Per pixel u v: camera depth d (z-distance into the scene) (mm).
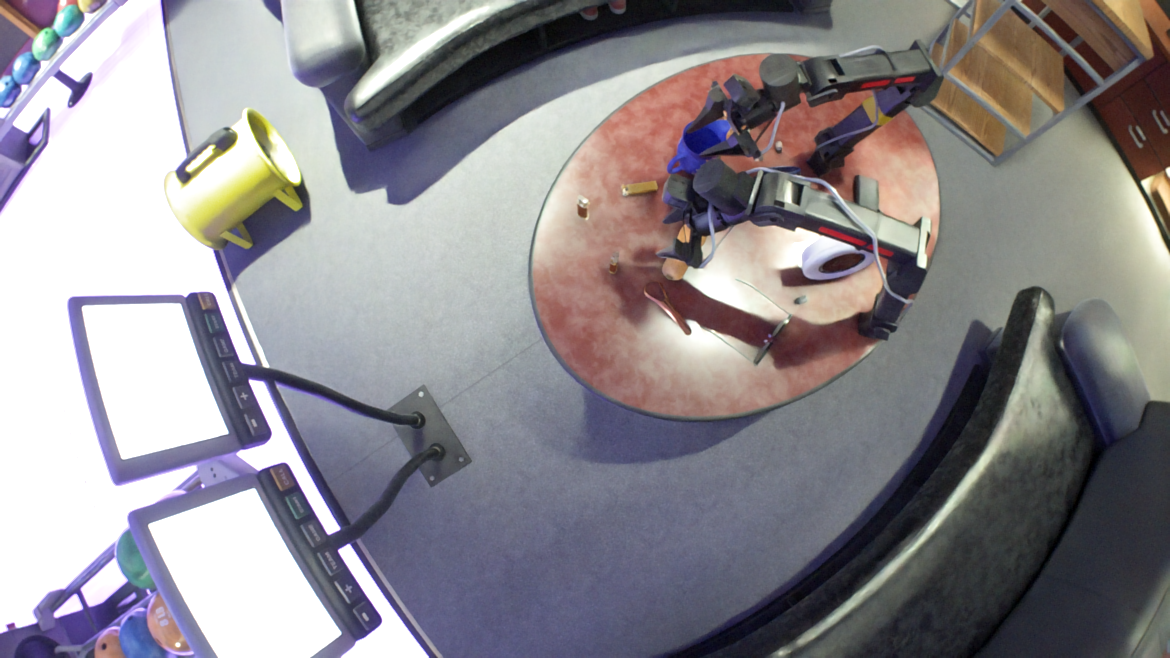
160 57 1833
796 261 1036
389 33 1259
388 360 1556
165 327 612
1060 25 1558
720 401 995
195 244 1638
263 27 1816
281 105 1728
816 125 1088
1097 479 953
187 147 1715
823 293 1025
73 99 1837
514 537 1467
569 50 1722
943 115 1673
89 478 1494
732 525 1459
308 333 1575
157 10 1915
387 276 1598
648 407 996
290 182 1448
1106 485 905
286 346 1570
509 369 1545
